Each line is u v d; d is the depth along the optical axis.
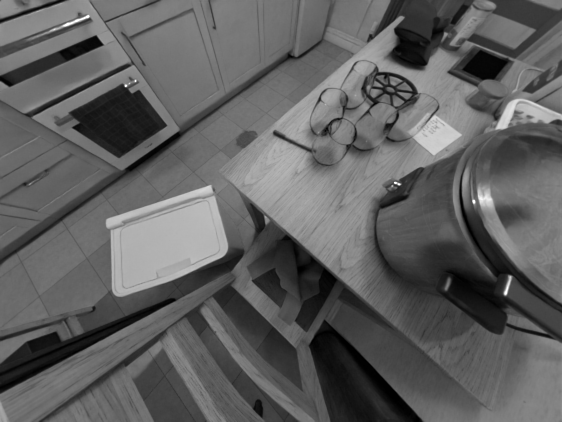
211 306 0.345
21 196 0.868
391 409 0.440
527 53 1.138
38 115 0.723
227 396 0.222
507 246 0.157
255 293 0.562
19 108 0.675
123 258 0.497
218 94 1.374
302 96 1.586
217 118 1.468
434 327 0.286
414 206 0.248
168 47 0.938
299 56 1.823
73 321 0.799
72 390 0.125
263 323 0.909
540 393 0.243
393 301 0.299
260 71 1.633
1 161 0.742
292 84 1.649
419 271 0.246
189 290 0.965
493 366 0.267
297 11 1.445
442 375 0.345
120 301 0.940
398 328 0.285
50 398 0.116
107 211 1.138
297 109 0.477
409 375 0.394
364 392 0.495
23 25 0.575
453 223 0.189
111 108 0.846
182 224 0.537
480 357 0.271
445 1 0.730
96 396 0.137
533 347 0.276
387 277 0.314
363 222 0.354
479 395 0.254
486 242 0.167
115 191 1.194
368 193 0.379
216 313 0.340
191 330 0.262
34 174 0.849
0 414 0.101
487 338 0.281
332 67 1.757
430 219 0.215
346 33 1.779
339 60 1.804
